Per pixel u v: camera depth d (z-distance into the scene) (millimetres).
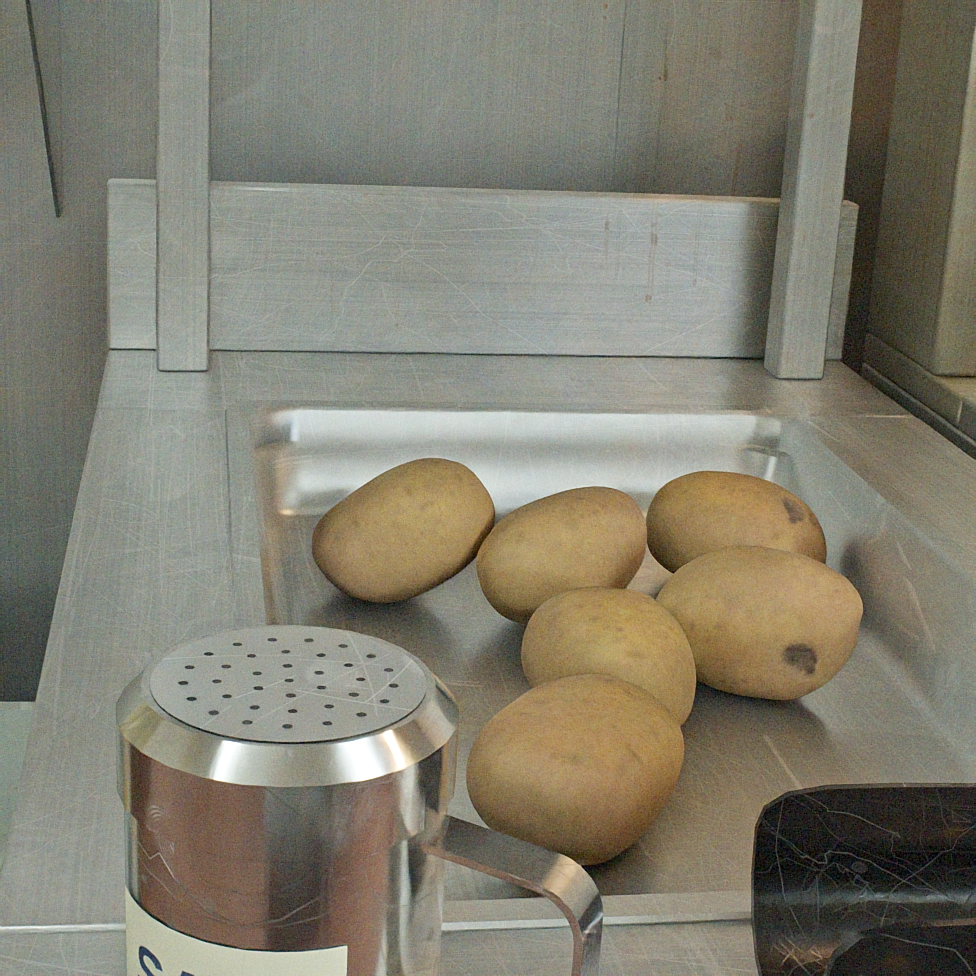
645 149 1212
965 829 474
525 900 492
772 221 1102
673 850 647
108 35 1138
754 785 699
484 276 1086
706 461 998
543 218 1080
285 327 1077
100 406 949
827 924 470
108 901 485
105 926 474
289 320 1076
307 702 379
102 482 827
